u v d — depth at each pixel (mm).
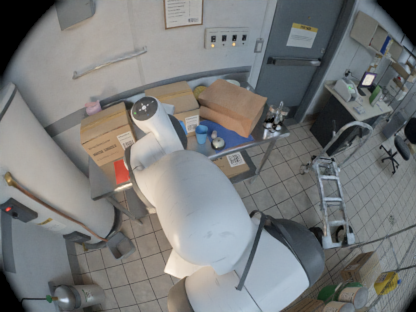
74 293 844
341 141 1920
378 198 1959
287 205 1847
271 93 1855
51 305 677
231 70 1281
